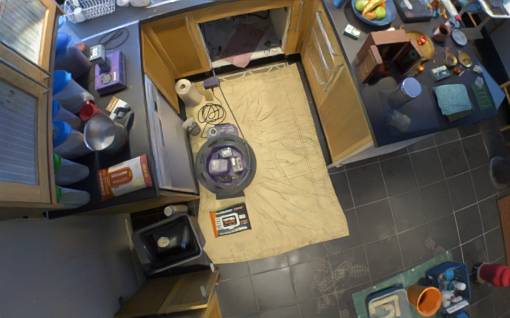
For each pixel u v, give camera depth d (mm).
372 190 1969
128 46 1202
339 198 1960
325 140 2043
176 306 1326
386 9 1206
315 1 1383
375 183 1978
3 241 758
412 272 1843
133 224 1928
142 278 1819
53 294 938
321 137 2047
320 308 1807
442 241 1883
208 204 1949
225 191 1805
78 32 1229
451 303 1674
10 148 663
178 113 1900
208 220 1929
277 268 1869
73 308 1032
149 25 1307
